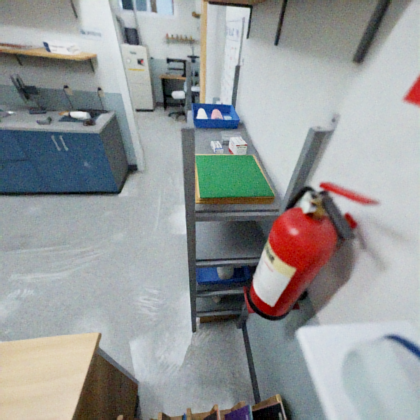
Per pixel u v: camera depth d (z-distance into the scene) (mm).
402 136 362
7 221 2208
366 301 442
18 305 1588
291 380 797
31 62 2164
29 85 2291
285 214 461
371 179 422
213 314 1329
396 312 380
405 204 358
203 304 1370
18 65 2174
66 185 2447
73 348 650
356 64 458
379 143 403
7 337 1436
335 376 293
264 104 1018
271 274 510
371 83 421
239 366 1374
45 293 1663
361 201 294
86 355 638
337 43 516
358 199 299
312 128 535
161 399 1236
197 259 924
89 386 663
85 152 2191
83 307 1596
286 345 831
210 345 1455
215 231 1056
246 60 1322
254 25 1153
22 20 1965
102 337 1454
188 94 1490
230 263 922
